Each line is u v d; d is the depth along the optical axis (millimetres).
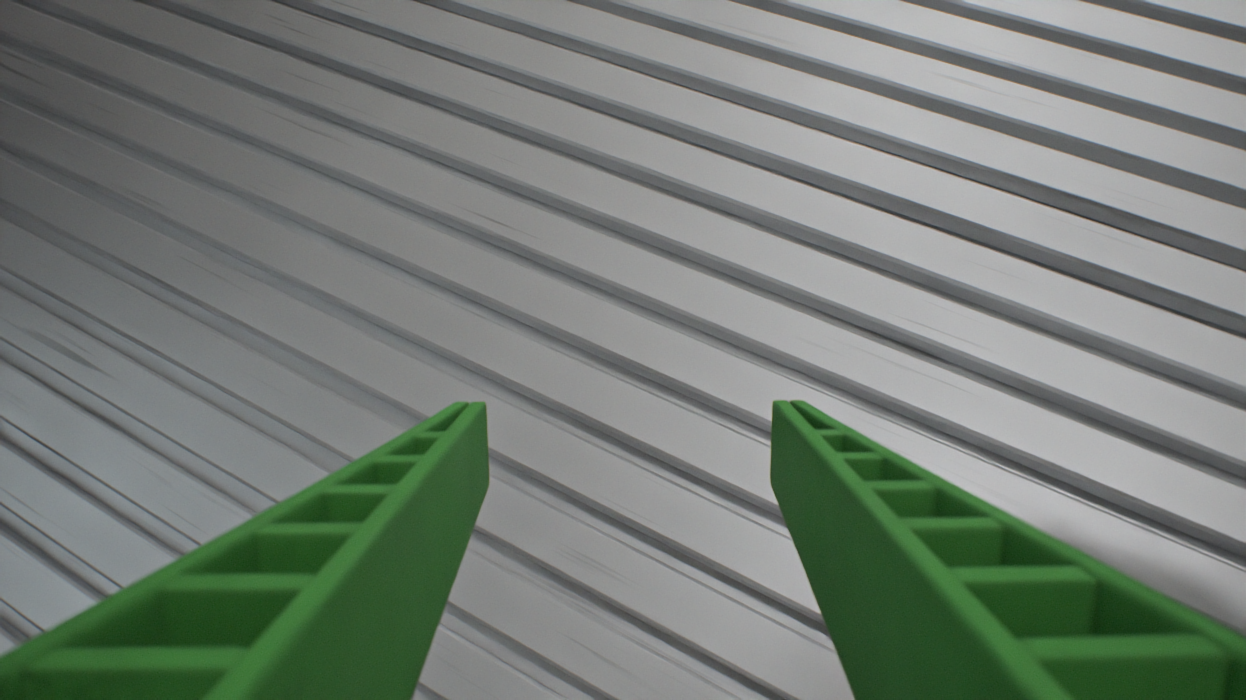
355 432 388
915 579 55
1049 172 396
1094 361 356
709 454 362
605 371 398
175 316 428
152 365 433
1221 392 353
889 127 419
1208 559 319
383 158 453
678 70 452
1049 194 396
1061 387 354
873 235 395
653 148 432
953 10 451
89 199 471
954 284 381
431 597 77
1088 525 330
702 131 433
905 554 57
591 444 371
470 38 481
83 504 391
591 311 398
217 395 420
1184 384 360
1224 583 315
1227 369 348
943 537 63
